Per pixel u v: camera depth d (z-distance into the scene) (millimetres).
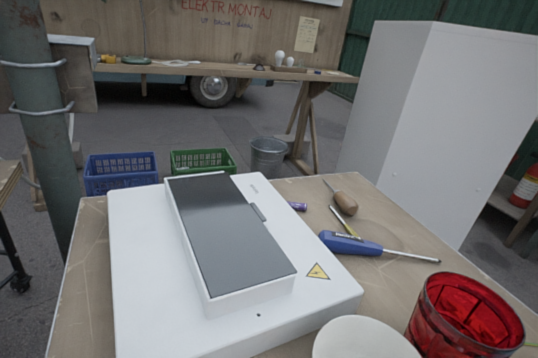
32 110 442
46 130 462
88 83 503
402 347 282
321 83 2043
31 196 1578
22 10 385
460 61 655
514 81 657
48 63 429
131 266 338
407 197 834
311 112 2259
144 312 291
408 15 3340
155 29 1624
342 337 297
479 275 453
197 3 1636
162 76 3111
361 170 1039
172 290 317
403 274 435
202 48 1763
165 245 373
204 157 2178
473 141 733
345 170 1345
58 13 1439
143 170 2053
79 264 380
